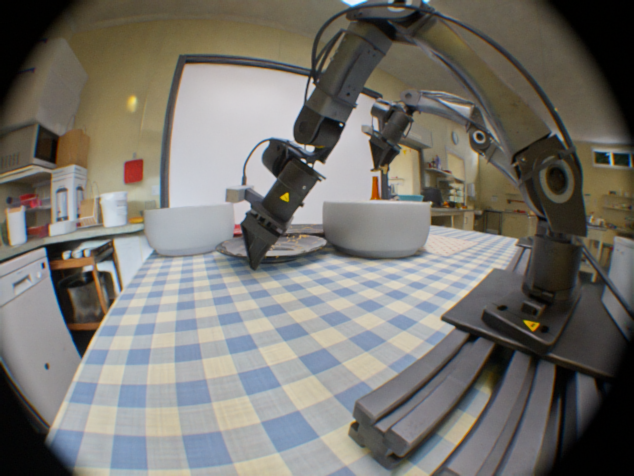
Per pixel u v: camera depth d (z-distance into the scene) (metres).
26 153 0.329
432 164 2.973
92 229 0.761
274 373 0.152
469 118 0.417
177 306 0.252
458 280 0.323
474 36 1.078
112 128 1.030
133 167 1.194
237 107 0.884
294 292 0.320
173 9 0.845
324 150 0.351
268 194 0.373
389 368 0.151
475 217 4.391
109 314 0.190
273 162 0.384
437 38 0.130
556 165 0.077
